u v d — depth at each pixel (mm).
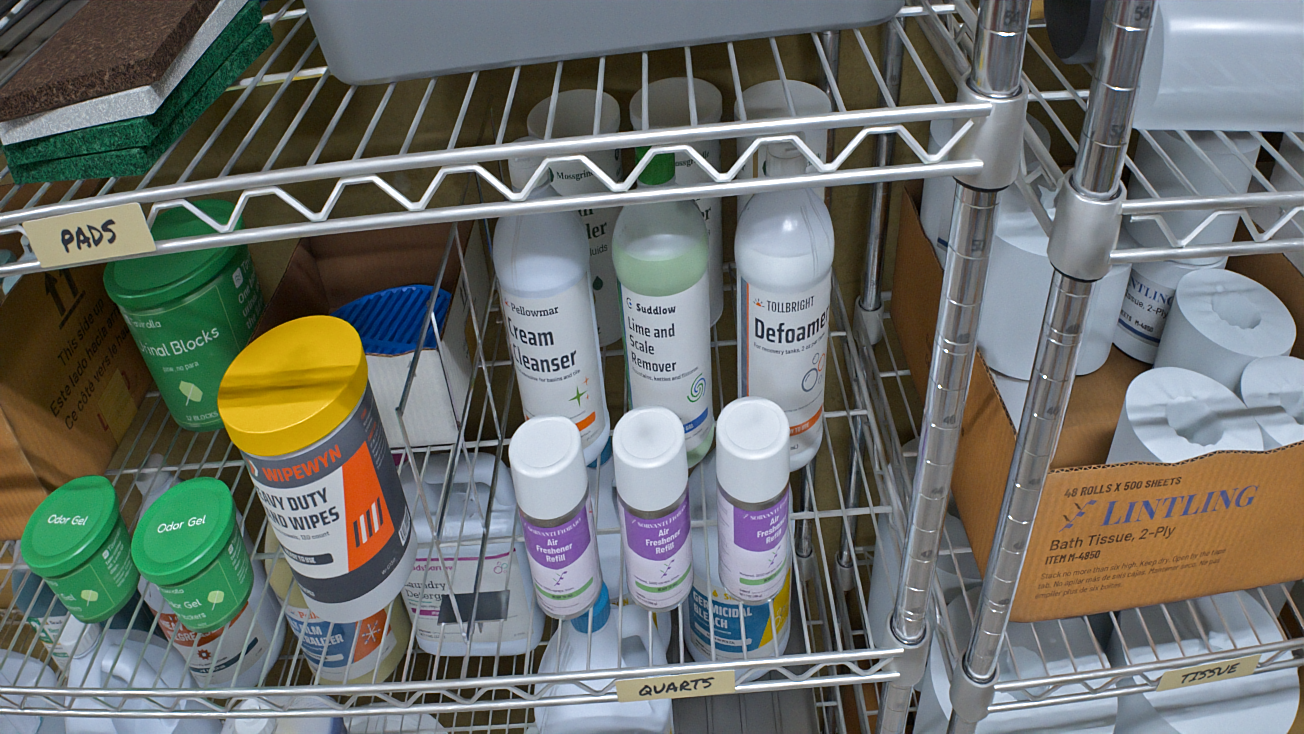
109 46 410
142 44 404
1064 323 462
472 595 666
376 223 412
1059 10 521
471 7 430
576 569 624
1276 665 646
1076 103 902
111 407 818
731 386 1106
